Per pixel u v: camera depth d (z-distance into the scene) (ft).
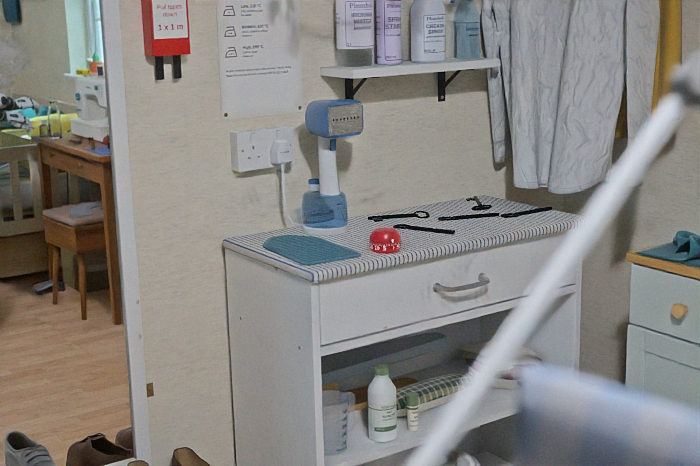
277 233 7.819
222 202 7.739
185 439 7.912
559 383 1.681
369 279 7.058
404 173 8.653
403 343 8.474
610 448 1.583
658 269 7.644
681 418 1.511
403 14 8.368
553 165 8.210
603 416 1.600
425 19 8.112
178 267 7.627
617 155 9.174
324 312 6.894
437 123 8.758
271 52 7.743
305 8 7.851
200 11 7.375
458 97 8.838
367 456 7.354
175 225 7.555
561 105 8.046
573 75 7.922
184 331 7.746
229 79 7.587
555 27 8.265
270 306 7.290
